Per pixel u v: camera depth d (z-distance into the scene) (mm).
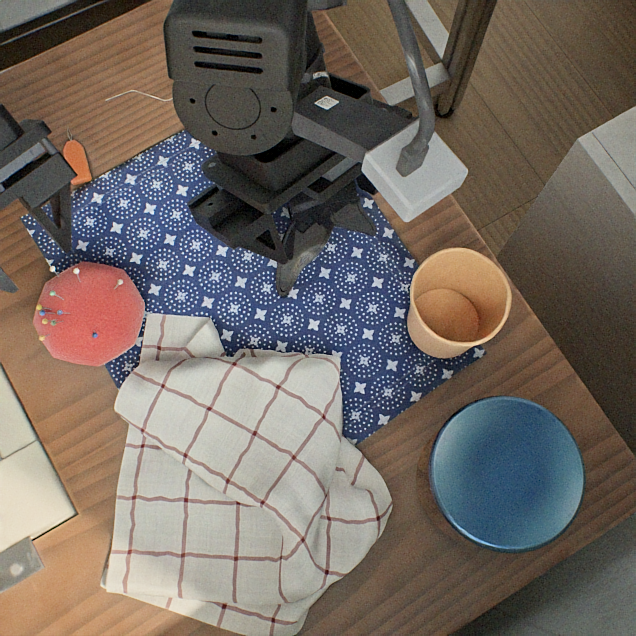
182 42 324
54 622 466
